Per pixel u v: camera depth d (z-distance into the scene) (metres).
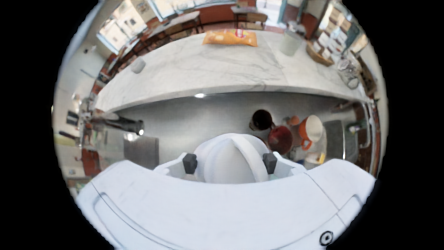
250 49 0.246
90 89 1.318
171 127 0.431
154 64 0.297
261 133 0.372
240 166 0.081
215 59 0.249
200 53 0.266
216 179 0.068
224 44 0.266
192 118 0.427
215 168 0.071
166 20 1.700
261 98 0.408
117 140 0.479
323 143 0.454
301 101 0.376
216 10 1.658
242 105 0.412
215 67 0.240
